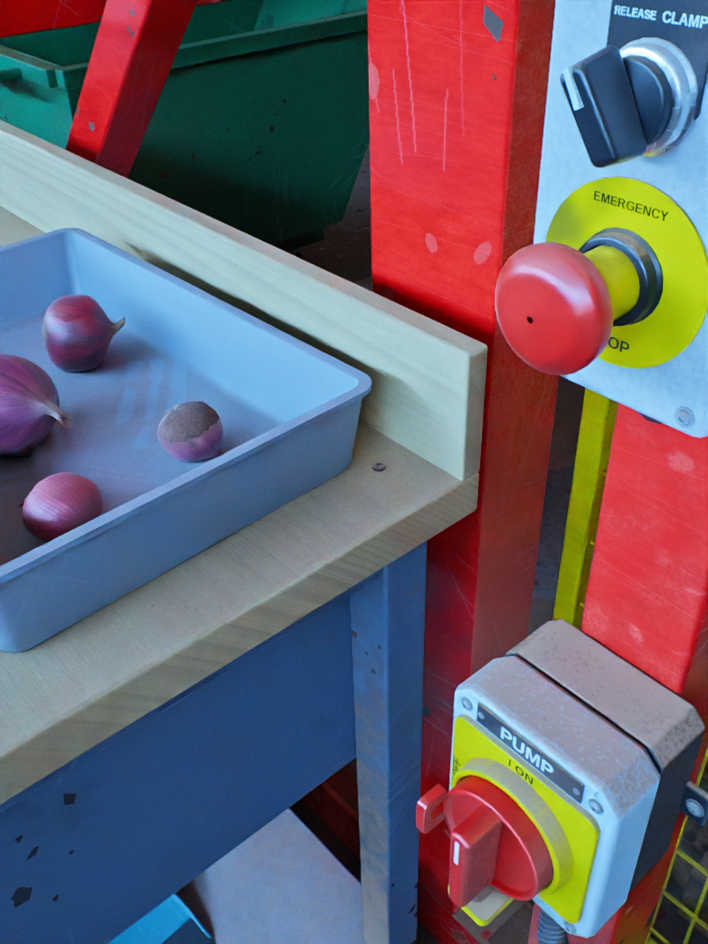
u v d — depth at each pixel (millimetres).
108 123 1046
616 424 397
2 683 500
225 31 3020
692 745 425
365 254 3173
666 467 385
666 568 409
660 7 247
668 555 405
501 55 582
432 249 703
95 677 502
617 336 303
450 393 607
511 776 428
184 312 747
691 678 437
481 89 605
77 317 724
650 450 388
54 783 606
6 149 1014
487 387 720
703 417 293
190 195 2399
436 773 1056
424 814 445
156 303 774
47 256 839
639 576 423
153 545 542
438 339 596
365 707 798
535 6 568
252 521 600
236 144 2425
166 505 532
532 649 459
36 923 656
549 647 460
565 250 261
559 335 265
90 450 672
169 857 731
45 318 734
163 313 771
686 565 399
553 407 794
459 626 891
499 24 573
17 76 2118
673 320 284
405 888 962
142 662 510
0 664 511
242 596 550
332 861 1133
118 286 812
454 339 594
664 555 406
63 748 490
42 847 626
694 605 405
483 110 611
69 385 748
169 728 660
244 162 2466
